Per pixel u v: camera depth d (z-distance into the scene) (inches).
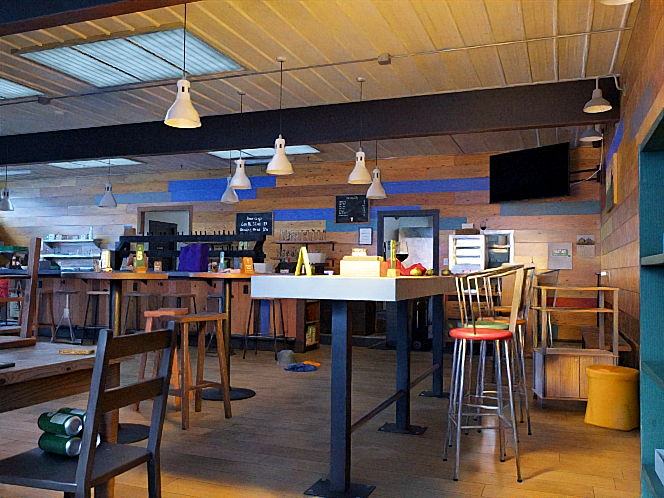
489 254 692.36
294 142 302.73
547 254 379.02
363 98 289.16
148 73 251.81
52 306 369.32
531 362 285.96
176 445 143.69
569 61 235.68
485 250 339.50
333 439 114.33
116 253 373.56
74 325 353.00
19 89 276.51
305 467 128.68
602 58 231.99
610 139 296.04
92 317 357.79
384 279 101.34
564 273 375.03
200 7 190.29
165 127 331.57
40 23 158.18
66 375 85.00
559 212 377.42
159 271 328.84
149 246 503.96
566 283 374.40
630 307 213.12
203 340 175.95
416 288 115.28
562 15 193.94
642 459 75.09
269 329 315.06
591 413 167.84
